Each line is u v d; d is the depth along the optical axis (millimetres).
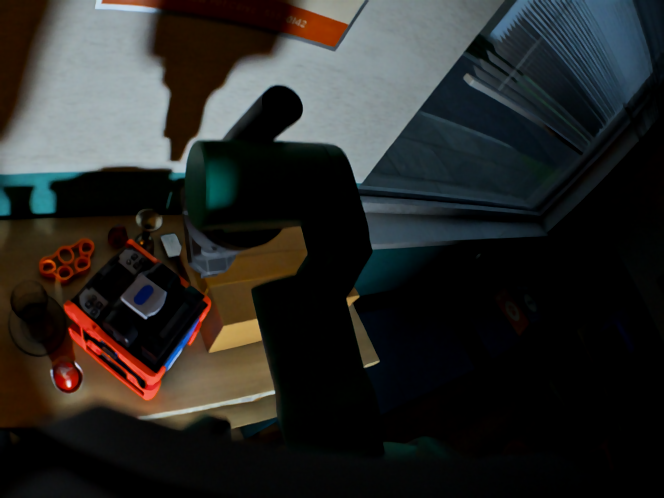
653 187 1926
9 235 490
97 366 472
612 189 2056
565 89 774
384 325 1465
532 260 2548
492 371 2297
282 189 268
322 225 310
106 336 411
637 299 2067
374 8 512
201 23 432
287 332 245
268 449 56
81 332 430
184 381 535
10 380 372
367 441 231
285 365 244
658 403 1801
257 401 972
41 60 346
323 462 53
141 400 480
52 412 389
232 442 56
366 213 1237
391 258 1371
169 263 646
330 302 254
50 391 405
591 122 986
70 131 466
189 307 473
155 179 636
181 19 413
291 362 242
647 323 1982
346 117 706
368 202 1190
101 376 467
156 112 523
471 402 2040
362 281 1445
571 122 944
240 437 1255
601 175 1756
